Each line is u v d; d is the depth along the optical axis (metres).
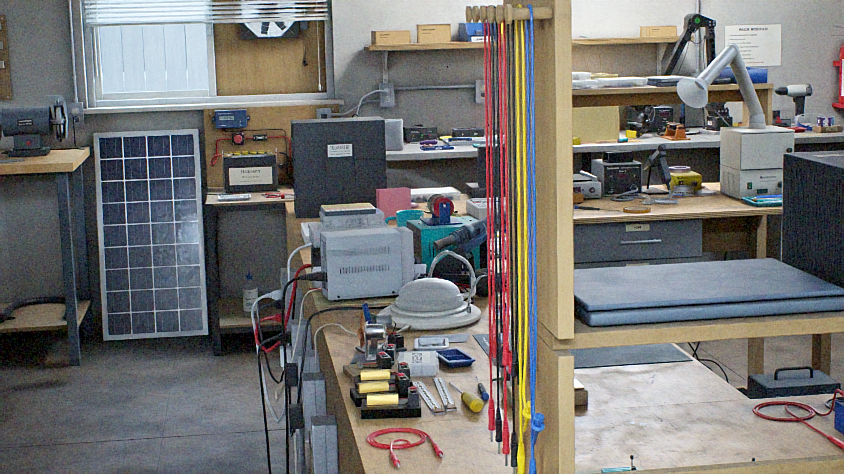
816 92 6.911
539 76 1.513
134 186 6.434
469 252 3.258
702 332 1.537
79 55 6.369
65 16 6.331
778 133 4.501
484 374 2.466
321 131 4.370
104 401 5.397
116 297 6.412
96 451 4.774
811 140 6.193
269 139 6.526
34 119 6.036
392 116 6.626
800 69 6.878
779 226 7.004
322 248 3.133
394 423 2.187
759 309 1.561
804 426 2.112
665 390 2.331
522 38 1.476
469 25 6.585
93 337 6.489
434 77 6.623
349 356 2.621
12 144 6.394
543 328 1.557
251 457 4.667
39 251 6.496
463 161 6.713
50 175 6.443
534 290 1.476
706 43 6.401
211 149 6.495
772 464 1.550
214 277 6.014
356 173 4.409
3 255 6.474
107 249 6.411
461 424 2.172
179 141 6.466
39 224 6.474
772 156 4.512
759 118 4.562
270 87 6.619
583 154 6.703
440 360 2.563
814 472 1.558
